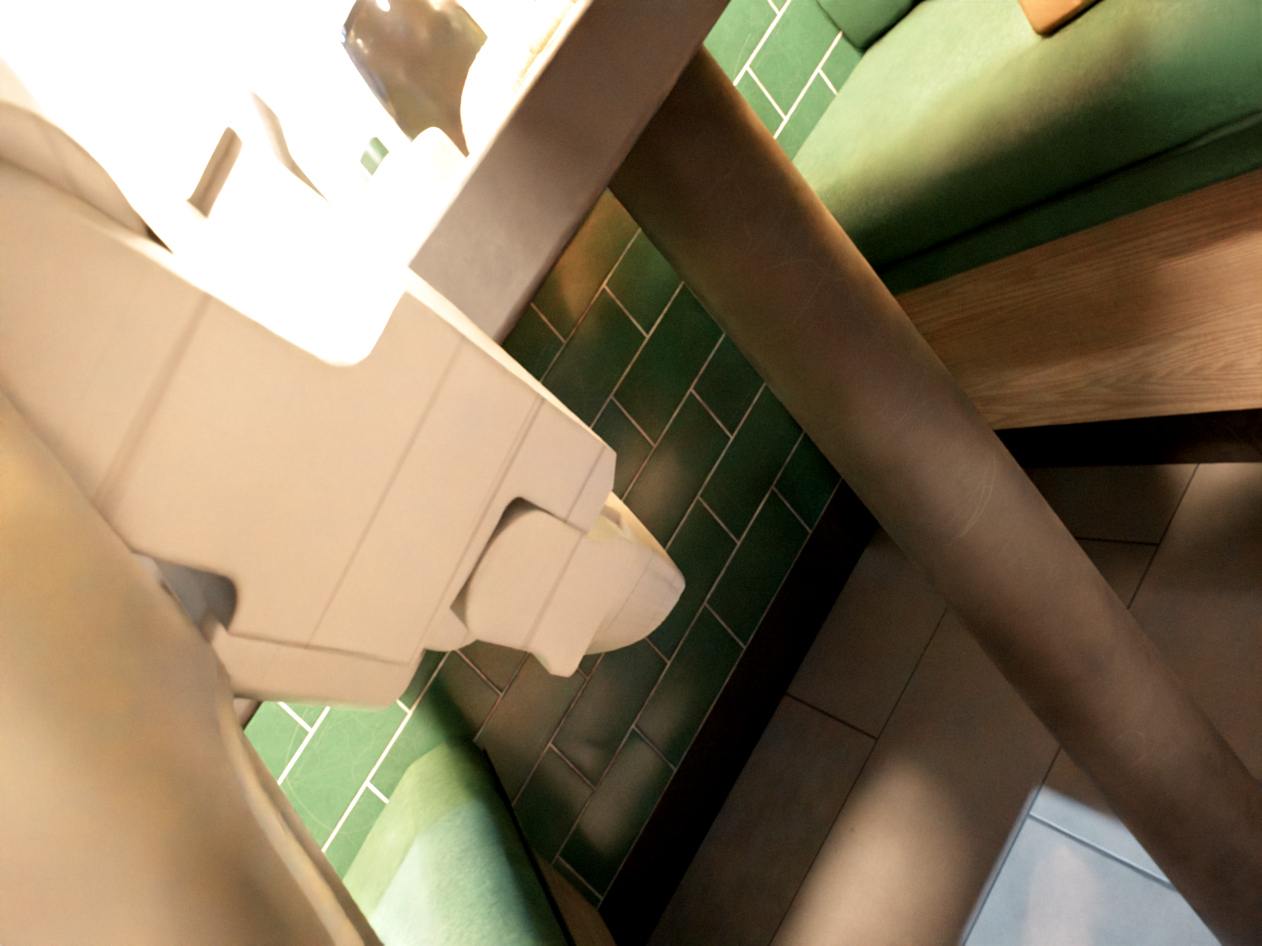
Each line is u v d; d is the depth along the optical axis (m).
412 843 1.061
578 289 1.425
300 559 0.060
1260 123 0.631
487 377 0.067
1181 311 0.873
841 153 1.228
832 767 1.315
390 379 0.060
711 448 1.498
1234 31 0.619
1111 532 1.114
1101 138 0.740
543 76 0.225
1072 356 1.033
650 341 1.463
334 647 0.067
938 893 1.021
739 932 1.279
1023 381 1.133
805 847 1.263
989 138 0.862
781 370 0.475
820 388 0.471
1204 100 0.653
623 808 1.450
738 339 0.480
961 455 0.482
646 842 1.461
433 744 1.354
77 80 1.210
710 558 1.498
